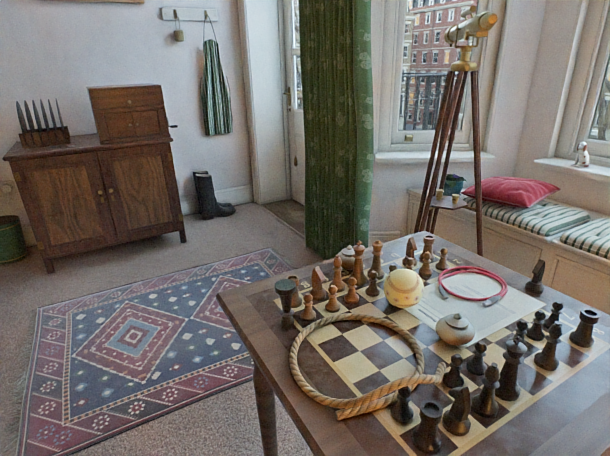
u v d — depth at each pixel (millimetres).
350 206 1972
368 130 1778
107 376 1525
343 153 1937
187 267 2362
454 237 2056
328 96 1897
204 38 2828
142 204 2434
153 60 2712
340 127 1878
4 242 2401
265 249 2553
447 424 473
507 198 1755
